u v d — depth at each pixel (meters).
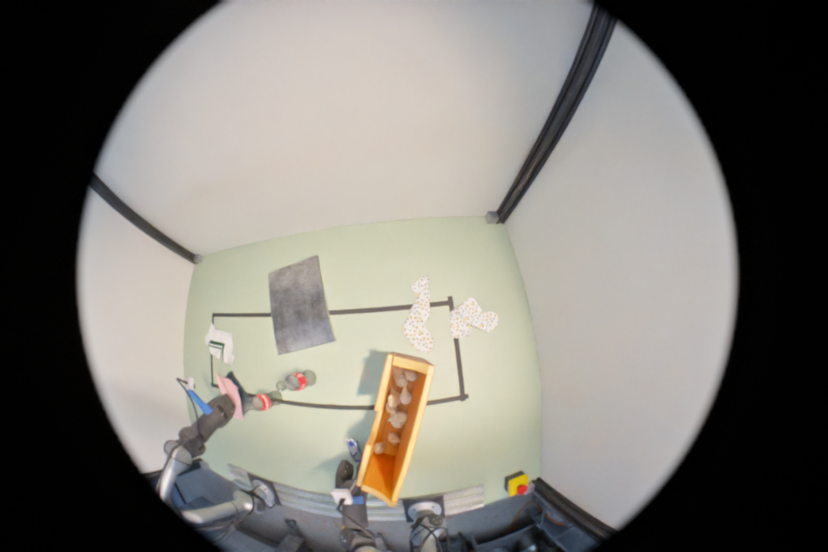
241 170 0.357
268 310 0.584
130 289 0.225
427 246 0.673
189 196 0.340
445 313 0.595
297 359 0.533
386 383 0.356
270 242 0.679
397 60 0.212
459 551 0.502
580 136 0.259
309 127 0.318
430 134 0.386
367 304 0.601
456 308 0.589
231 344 0.527
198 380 0.452
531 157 0.423
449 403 0.498
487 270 0.646
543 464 0.370
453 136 0.392
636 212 0.181
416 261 0.653
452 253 0.666
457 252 0.667
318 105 0.275
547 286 0.499
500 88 0.259
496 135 0.382
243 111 0.219
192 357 0.484
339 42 0.159
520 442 0.434
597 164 0.244
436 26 0.144
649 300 0.168
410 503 0.341
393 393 0.454
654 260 0.155
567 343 0.406
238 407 0.428
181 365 0.448
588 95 0.177
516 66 0.200
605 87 0.124
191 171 0.273
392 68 0.227
